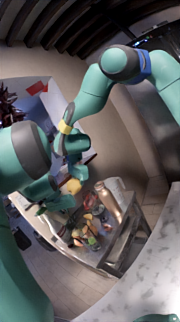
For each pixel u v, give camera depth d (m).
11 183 0.126
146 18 0.729
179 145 0.958
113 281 0.684
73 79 1.229
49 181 0.479
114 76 0.225
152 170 2.092
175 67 0.168
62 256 1.275
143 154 2.049
